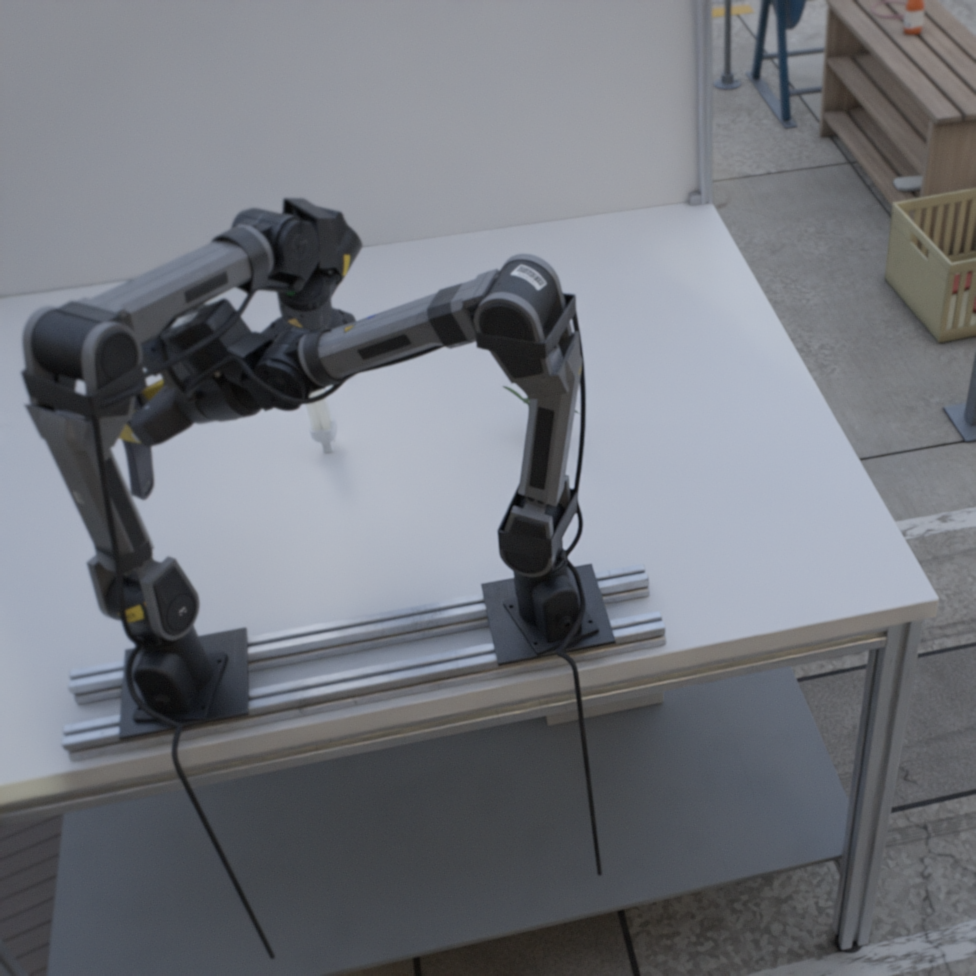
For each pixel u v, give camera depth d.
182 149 1.968
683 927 2.194
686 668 1.524
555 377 1.188
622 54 2.035
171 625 1.305
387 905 1.959
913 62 3.689
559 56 2.012
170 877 2.001
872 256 3.767
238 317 1.271
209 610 1.543
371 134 2.024
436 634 1.501
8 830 2.357
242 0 1.843
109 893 1.983
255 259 1.284
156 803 2.103
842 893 2.059
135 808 2.097
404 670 1.433
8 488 1.714
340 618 1.529
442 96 2.010
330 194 2.076
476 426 1.793
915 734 2.485
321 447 1.766
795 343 3.451
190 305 1.224
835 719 2.516
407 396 1.847
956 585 2.778
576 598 1.409
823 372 3.353
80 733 1.376
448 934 1.921
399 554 1.608
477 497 1.684
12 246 2.007
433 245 2.153
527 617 1.451
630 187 2.199
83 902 1.972
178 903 1.968
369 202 2.102
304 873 2.002
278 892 1.979
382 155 2.052
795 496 1.674
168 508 1.679
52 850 2.324
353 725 1.434
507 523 1.333
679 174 2.205
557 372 1.187
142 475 1.496
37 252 2.024
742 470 1.714
